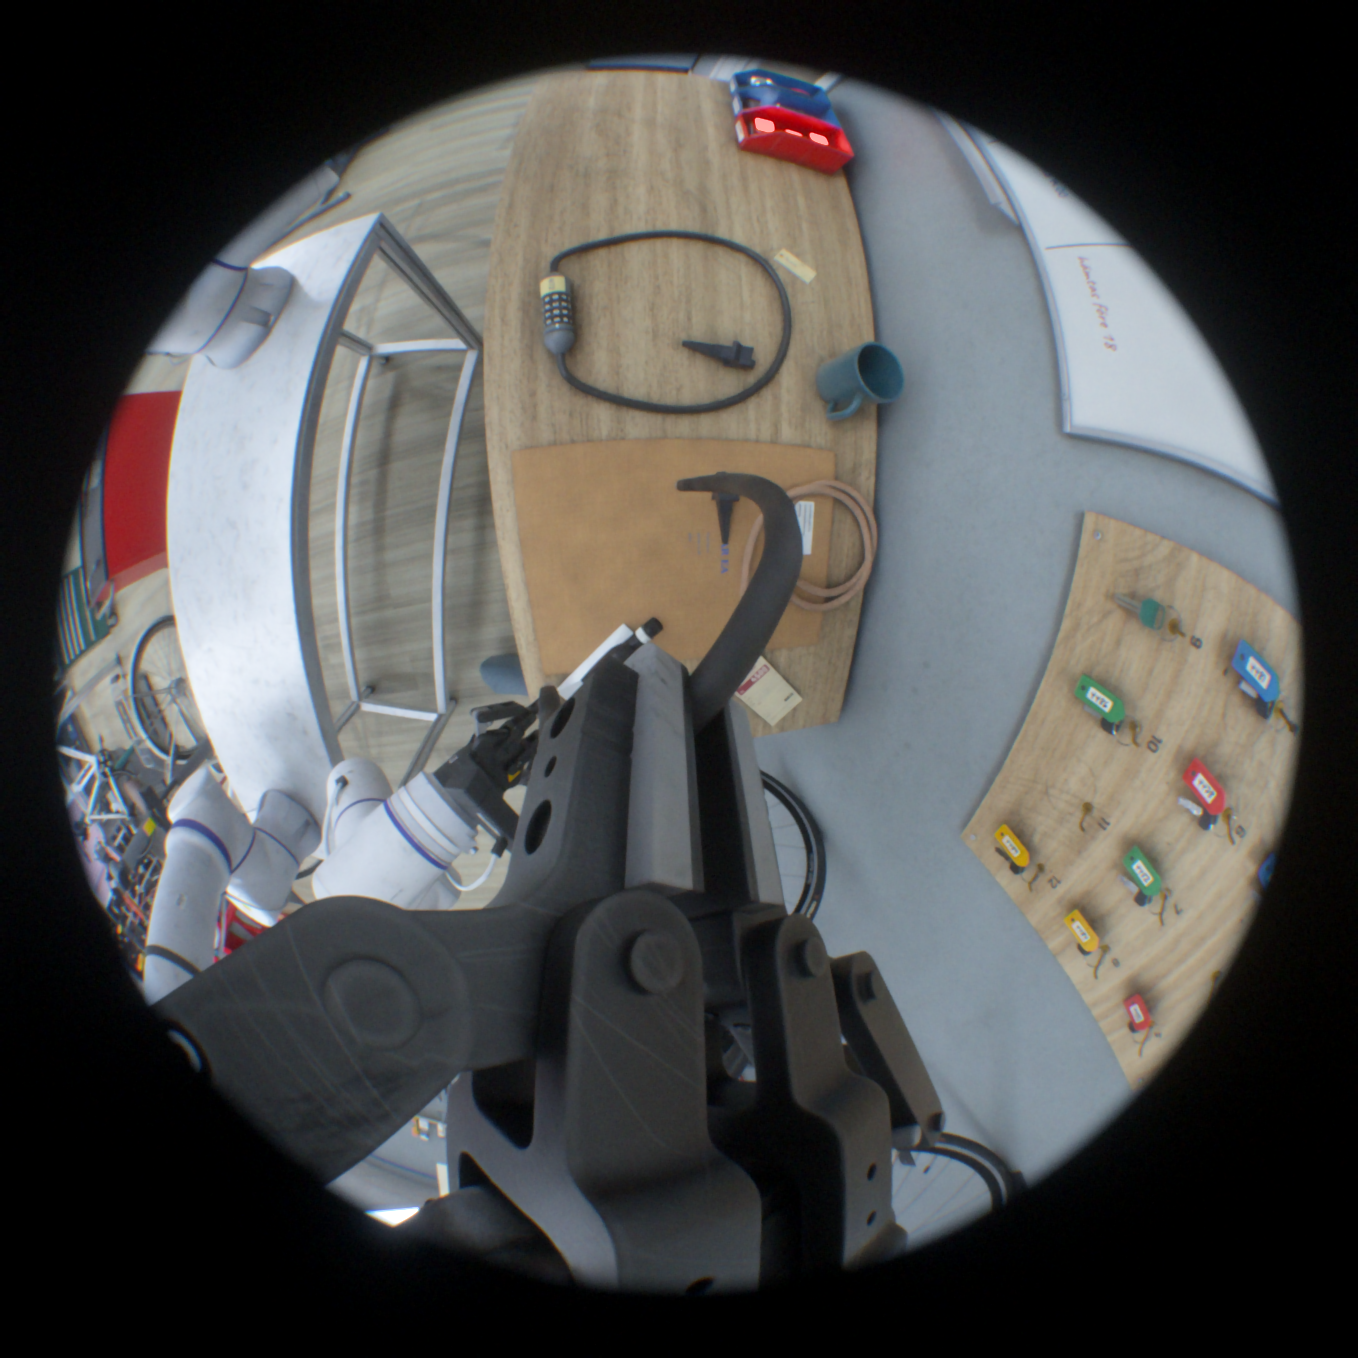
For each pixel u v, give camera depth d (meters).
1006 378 0.205
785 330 0.324
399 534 1.052
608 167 0.150
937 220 0.128
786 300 0.298
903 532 0.447
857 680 0.616
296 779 0.499
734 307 0.308
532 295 0.258
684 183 0.184
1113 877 0.145
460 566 1.171
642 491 0.405
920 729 0.468
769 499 0.070
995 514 0.291
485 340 0.274
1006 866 0.289
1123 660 0.162
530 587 0.429
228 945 1.128
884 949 0.523
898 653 0.503
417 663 1.290
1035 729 0.268
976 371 0.237
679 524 0.433
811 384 0.373
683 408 0.360
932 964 0.392
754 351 0.343
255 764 0.454
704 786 0.051
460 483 1.036
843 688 0.622
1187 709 0.094
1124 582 0.151
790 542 0.058
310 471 0.326
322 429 0.753
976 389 0.250
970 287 0.171
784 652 0.559
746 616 0.054
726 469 0.410
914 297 0.254
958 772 0.395
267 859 0.381
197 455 0.166
